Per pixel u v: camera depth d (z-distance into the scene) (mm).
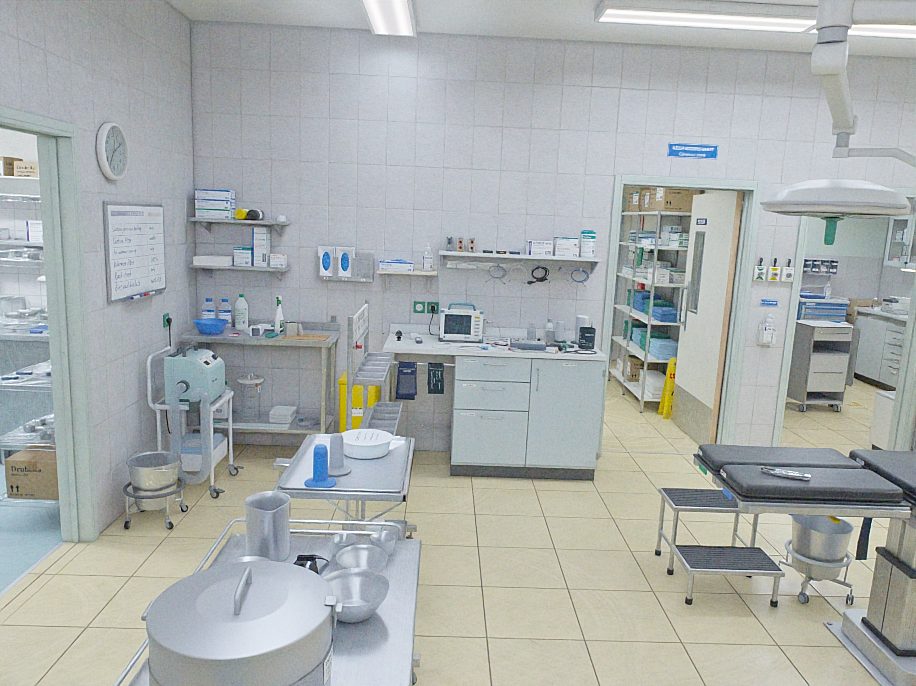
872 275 9113
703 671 2809
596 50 4839
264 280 5069
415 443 5315
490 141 4931
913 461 2867
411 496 4439
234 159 4913
